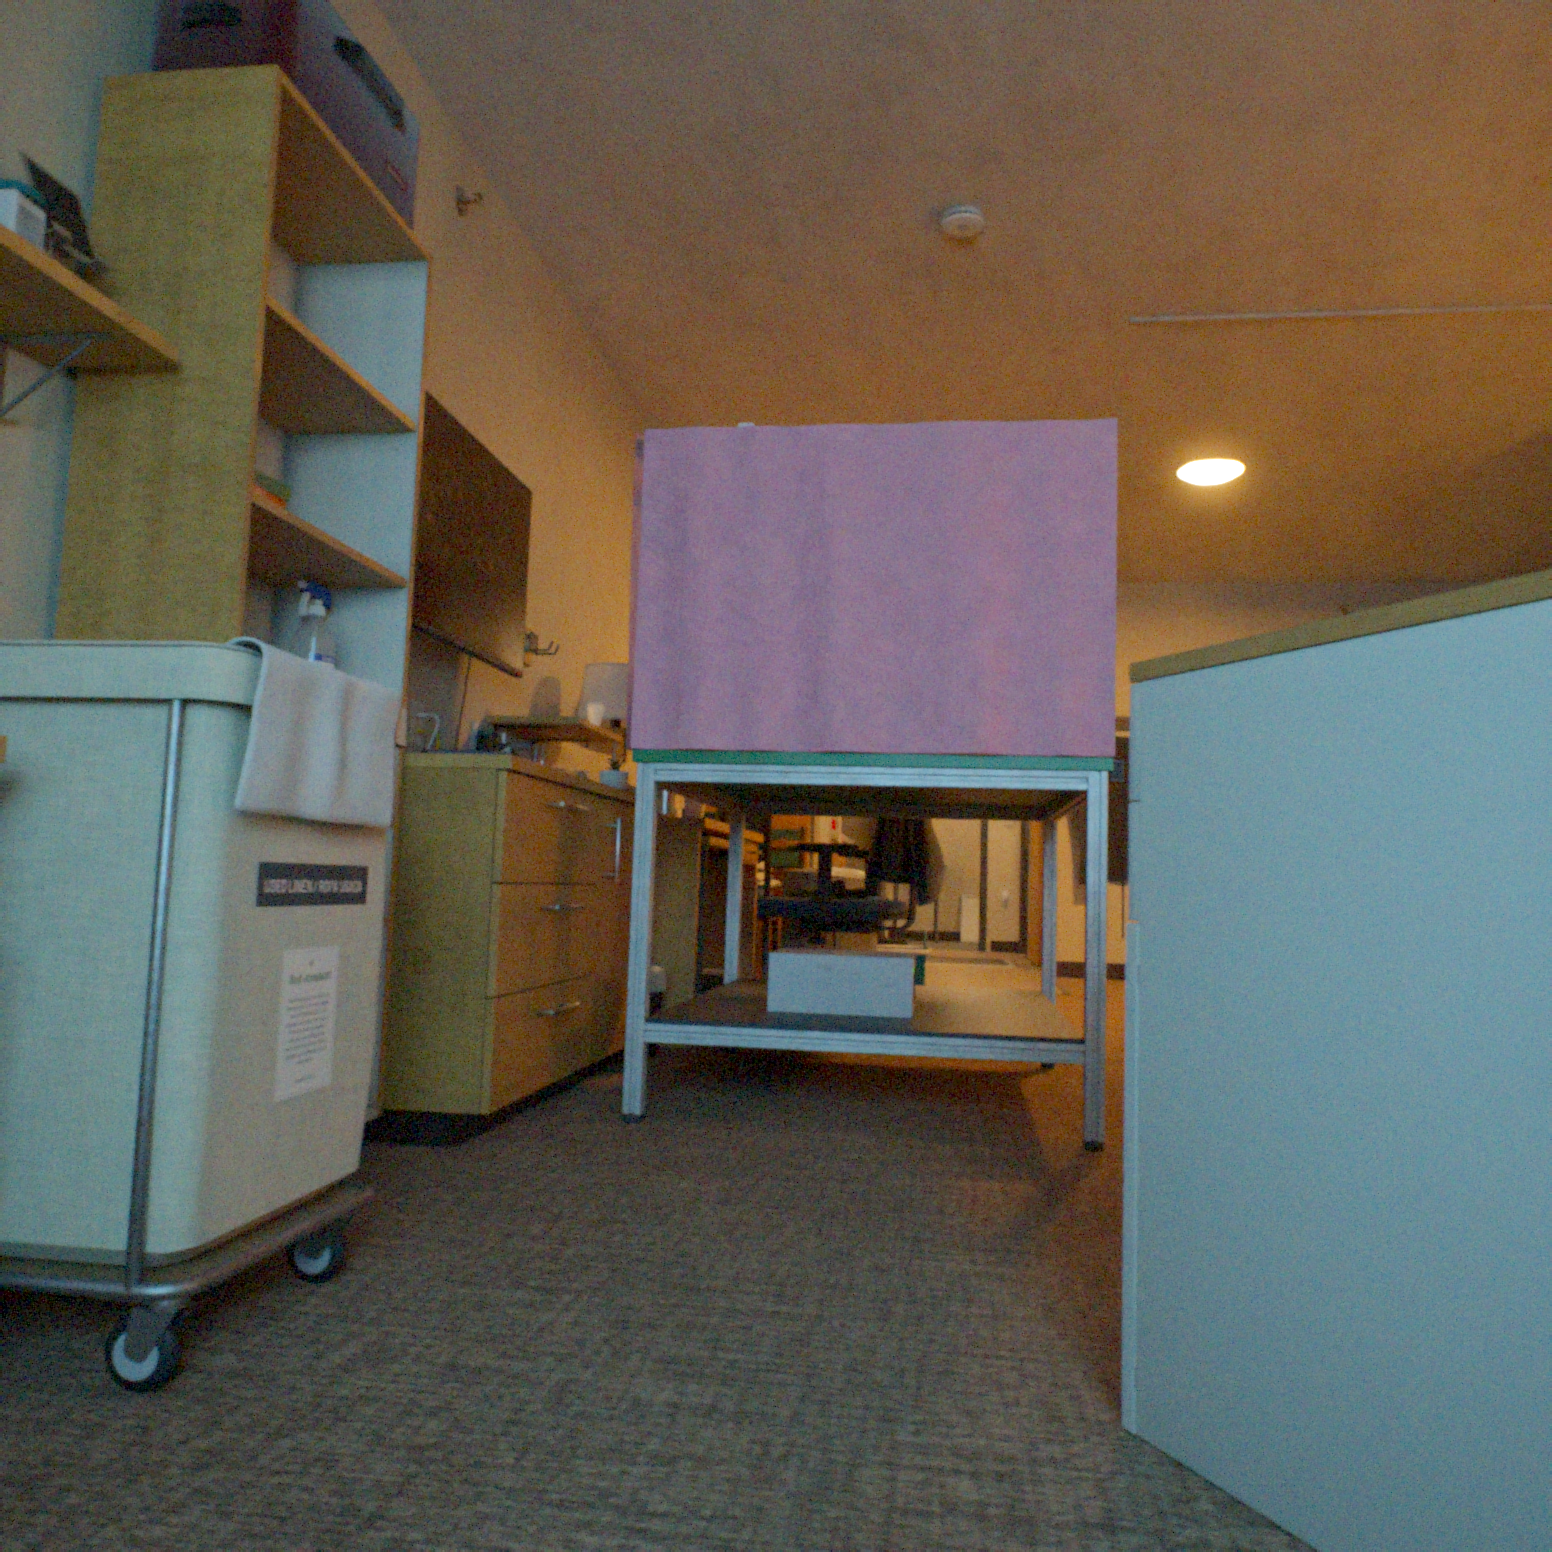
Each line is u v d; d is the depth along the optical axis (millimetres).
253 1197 1370
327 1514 1033
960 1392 1327
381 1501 1058
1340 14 2873
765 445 2806
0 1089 1275
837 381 5054
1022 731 2675
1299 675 1100
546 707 4287
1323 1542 1016
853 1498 1089
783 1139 2614
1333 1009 1042
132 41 2082
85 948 1275
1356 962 1024
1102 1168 2436
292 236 2435
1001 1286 1687
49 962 1280
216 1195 1299
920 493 2746
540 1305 1554
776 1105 3014
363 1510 1042
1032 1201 2158
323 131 2087
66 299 1667
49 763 1306
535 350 4103
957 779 2713
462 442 3141
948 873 13028
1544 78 3072
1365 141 3349
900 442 2768
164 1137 1250
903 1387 1335
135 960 1266
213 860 1283
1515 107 3186
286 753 1352
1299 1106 1068
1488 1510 888
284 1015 1409
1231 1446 1114
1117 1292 1678
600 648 4933
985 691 2673
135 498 1904
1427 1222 948
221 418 1897
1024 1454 1185
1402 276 4062
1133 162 3479
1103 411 5278
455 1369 1344
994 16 2917
